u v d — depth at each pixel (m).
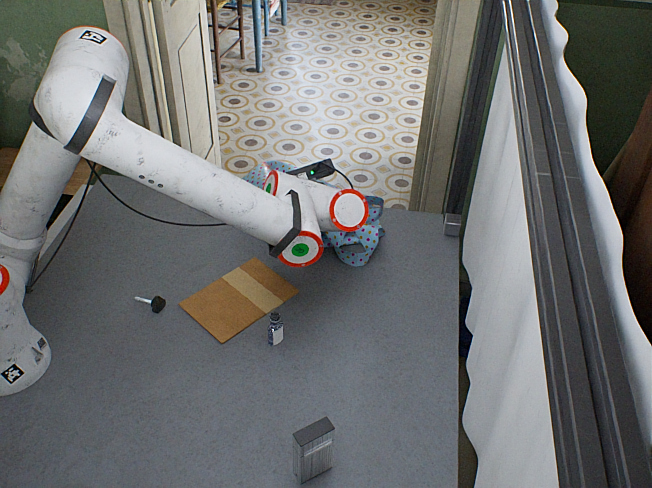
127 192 1.626
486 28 1.239
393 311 1.344
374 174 3.181
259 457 1.085
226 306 1.338
